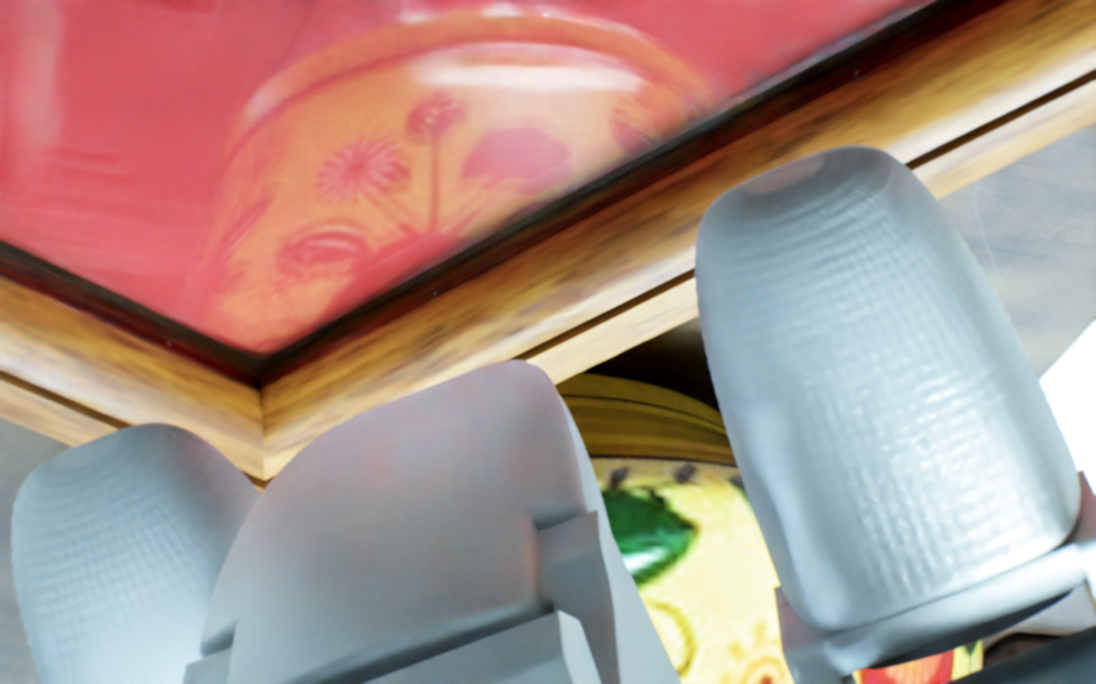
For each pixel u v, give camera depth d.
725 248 0.181
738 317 0.180
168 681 0.186
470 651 0.120
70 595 0.186
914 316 0.177
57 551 0.187
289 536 0.153
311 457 0.167
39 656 0.189
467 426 0.158
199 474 0.188
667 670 0.144
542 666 0.117
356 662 0.135
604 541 0.140
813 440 0.179
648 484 0.344
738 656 0.342
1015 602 0.182
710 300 0.182
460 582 0.138
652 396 0.393
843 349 0.177
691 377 0.395
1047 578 0.181
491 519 0.143
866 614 0.181
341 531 0.149
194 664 0.145
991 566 0.179
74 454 0.191
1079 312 0.388
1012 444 0.178
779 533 0.183
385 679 0.121
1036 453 0.180
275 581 0.148
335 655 0.136
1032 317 0.388
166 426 0.191
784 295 0.178
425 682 0.120
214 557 0.186
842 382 0.178
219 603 0.150
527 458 0.150
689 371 0.393
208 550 0.186
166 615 0.185
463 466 0.151
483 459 0.151
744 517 0.347
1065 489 0.182
